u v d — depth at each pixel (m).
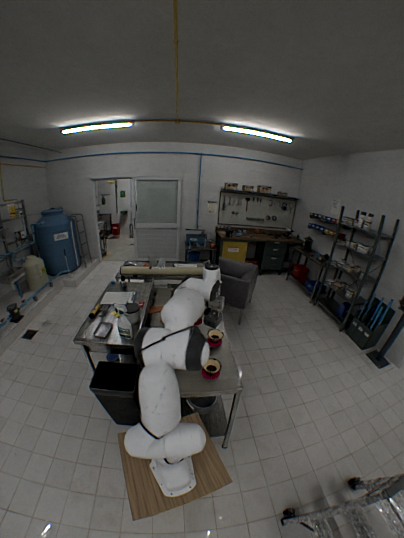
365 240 2.357
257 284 3.829
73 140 2.768
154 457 0.381
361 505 0.354
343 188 2.731
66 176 3.516
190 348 0.433
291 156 3.686
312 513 0.487
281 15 0.471
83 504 0.607
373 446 0.882
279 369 1.867
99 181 6.406
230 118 2.079
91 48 0.706
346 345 2.119
